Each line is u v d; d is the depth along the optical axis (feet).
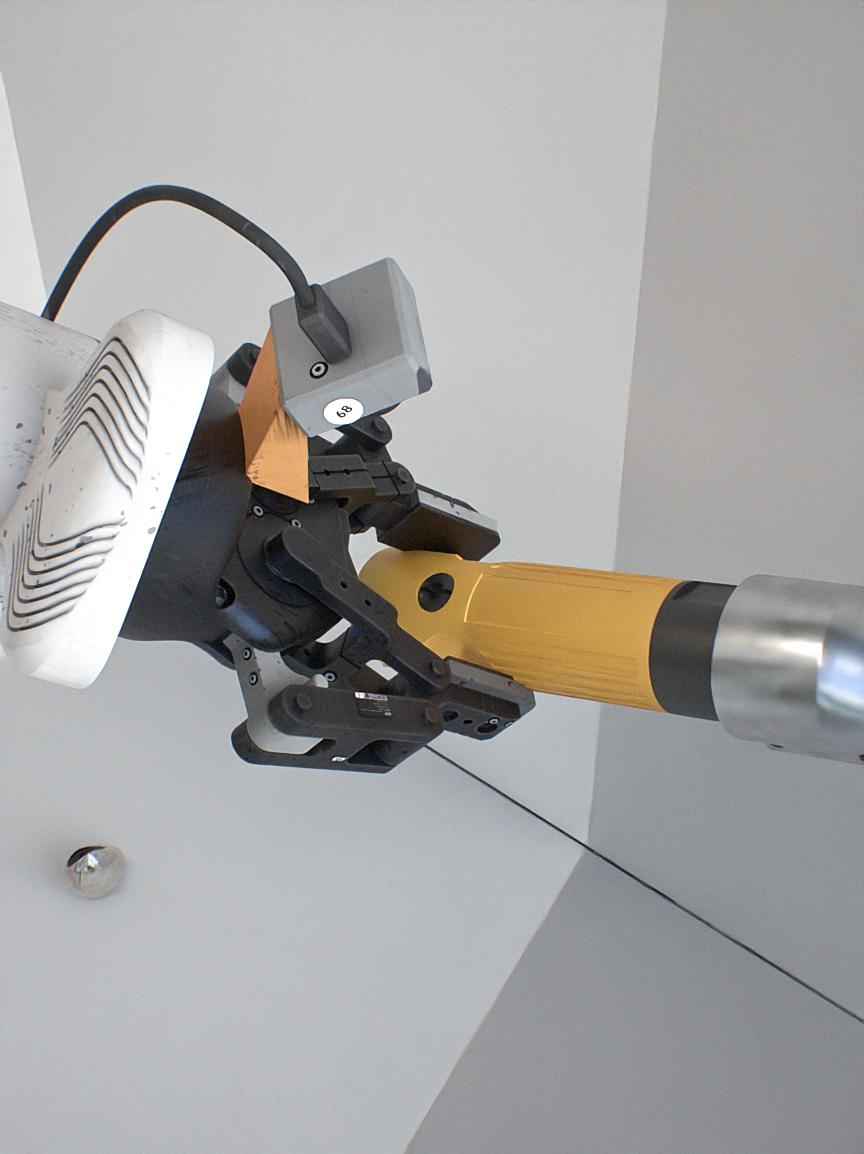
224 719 2.883
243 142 2.163
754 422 1.928
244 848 2.734
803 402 1.864
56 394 1.437
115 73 2.232
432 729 1.674
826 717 1.573
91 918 2.654
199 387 1.373
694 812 2.497
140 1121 2.459
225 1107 2.474
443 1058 2.526
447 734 2.793
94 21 2.191
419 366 1.457
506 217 1.962
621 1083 2.507
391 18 1.877
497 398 2.176
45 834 2.743
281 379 1.482
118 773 2.815
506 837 2.755
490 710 1.776
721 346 1.886
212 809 2.776
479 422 2.229
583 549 2.265
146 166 2.318
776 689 1.592
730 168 1.725
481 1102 2.486
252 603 1.607
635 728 2.454
